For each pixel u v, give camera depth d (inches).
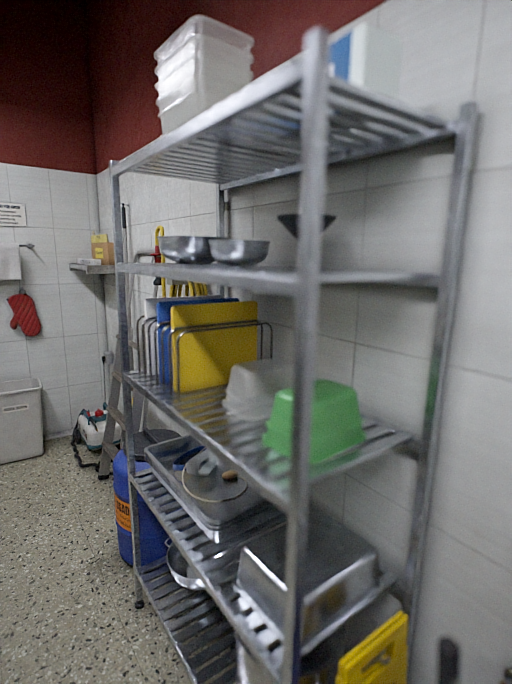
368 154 36.89
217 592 38.09
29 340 113.81
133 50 83.57
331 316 45.08
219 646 49.87
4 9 97.40
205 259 49.19
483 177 30.34
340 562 36.90
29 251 109.72
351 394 34.49
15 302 108.25
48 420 120.84
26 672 53.93
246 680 40.31
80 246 117.02
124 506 69.07
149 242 87.73
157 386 49.12
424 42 32.86
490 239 30.44
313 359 24.13
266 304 54.93
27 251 109.44
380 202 38.05
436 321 32.99
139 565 62.52
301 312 23.36
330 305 45.01
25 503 90.15
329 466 31.05
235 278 28.85
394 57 28.55
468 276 32.11
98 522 84.21
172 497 52.85
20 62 101.12
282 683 29.89
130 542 70.34
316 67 20.32
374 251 39.27
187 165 45.94
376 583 38.68
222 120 28.28
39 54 103.09
